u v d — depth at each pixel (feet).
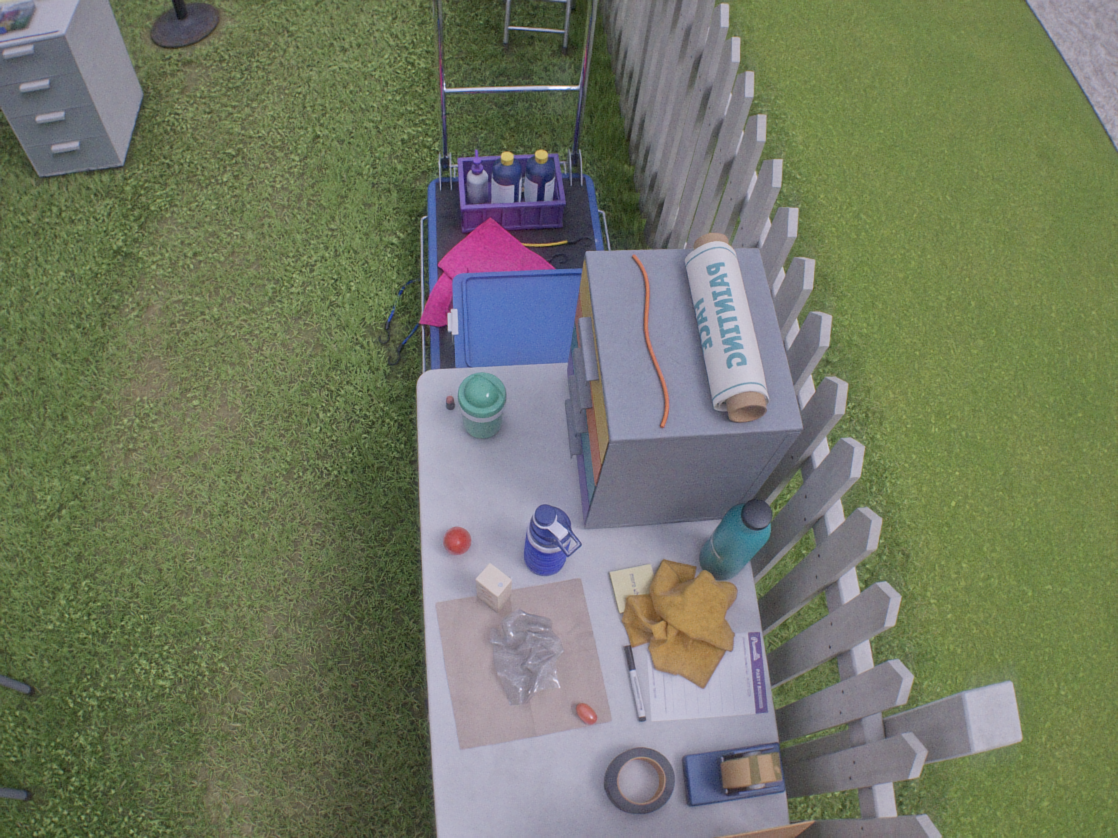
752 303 4.375
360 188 9.137
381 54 10.170
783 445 4.235
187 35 10.174
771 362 4.223
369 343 8.332
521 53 10.274
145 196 9.009
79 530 7.258
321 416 7.951
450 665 4.729
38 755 6.304
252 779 6.435
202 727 6.597
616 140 9.649
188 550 7.275
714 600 4.776
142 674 6.733
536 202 7.956
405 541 7.473
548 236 8.274
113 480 7.495
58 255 8.509
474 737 4.561
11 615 6.830
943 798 6.646
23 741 6.314
